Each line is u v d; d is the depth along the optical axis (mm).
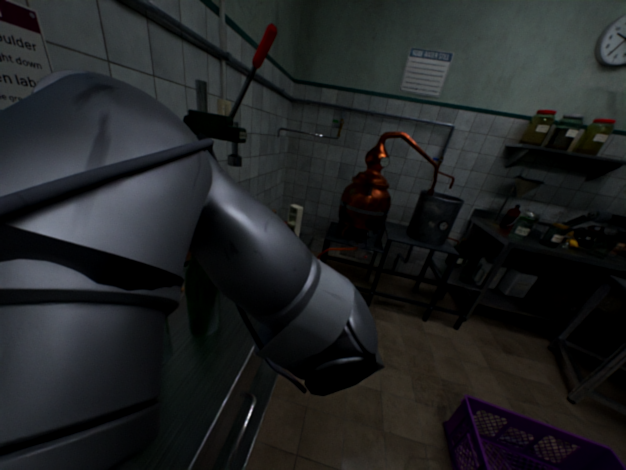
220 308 532
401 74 1884
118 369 60
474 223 2176
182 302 530
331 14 1817
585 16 1563
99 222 65
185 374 386
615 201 1945
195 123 689
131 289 66
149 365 70
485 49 1726
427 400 1297
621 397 1538
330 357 173
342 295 171
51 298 53
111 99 84
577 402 1412
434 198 1588
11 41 447
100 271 60
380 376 1384
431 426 1176
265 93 1556
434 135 2007
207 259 138
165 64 784
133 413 61
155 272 72
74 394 52
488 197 2121
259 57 640
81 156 68
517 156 1864
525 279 1949
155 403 72
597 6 1535
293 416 1113
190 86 912
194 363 406
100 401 55
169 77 810
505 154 1962
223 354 430
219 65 1048
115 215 69
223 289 142
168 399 349
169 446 301
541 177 1979
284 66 1776
